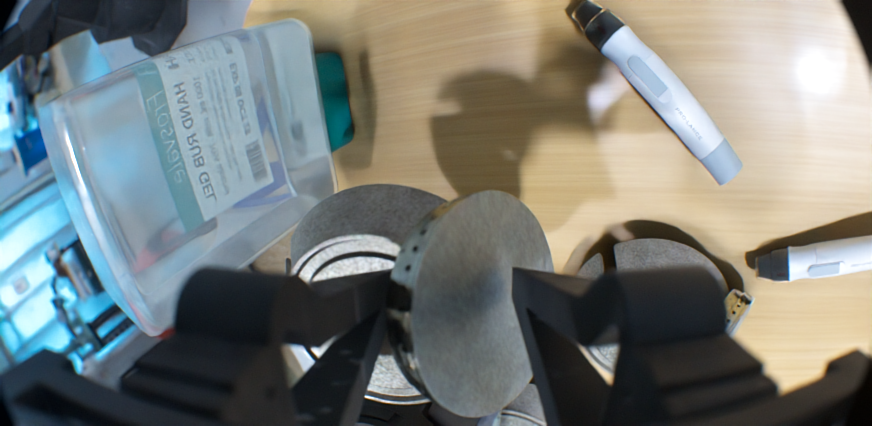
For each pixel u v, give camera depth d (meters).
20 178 3.770
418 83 0.223
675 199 0.181
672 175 0.177
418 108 0.231
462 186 0.243
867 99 0.097
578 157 0.199
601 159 0.193
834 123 0.115
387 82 0.232
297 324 0.066
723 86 0.144
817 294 0.151
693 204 0.177
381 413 0.194
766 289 0.171
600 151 0.191
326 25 0.232
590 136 0.190
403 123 0.241
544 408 0.091
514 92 0.199
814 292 0.152
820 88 0.114
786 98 0.127
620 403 0.054
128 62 0.471
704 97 0.151
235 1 0.313
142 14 0.332
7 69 2.733
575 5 0.162
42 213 4.582
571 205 0.214
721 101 0.147
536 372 0.100
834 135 0.118
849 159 0.116
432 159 0.244
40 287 4.346
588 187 0.204
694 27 0.138
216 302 0.059
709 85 0.147
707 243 0.181
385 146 0.256
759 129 0.142
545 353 0.098
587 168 0.199
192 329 0.058
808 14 0.102
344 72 0.243
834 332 0.150
